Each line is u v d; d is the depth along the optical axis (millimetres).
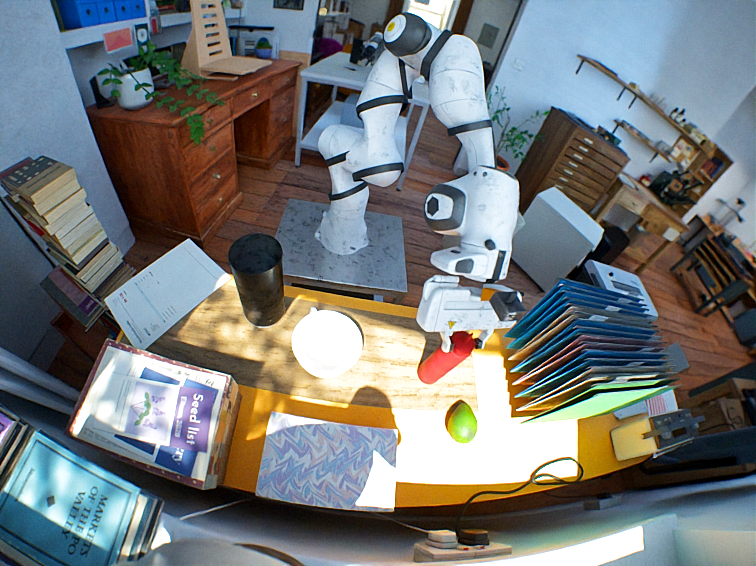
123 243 1248
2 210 520
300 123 1840
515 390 639
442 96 449
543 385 515
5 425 175
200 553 137
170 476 287
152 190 1187
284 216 997
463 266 413
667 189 1946
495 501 921
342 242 908
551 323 527
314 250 923
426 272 1696
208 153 1217
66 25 584
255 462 430
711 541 205
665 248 2132
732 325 2484
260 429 473
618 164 1760
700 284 3074
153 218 1350
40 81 510
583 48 1514
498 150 2218
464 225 443
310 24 1743
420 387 600
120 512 189
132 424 311
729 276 1972
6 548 115
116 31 755
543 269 1744
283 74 1646
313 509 760
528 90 1908
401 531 586
